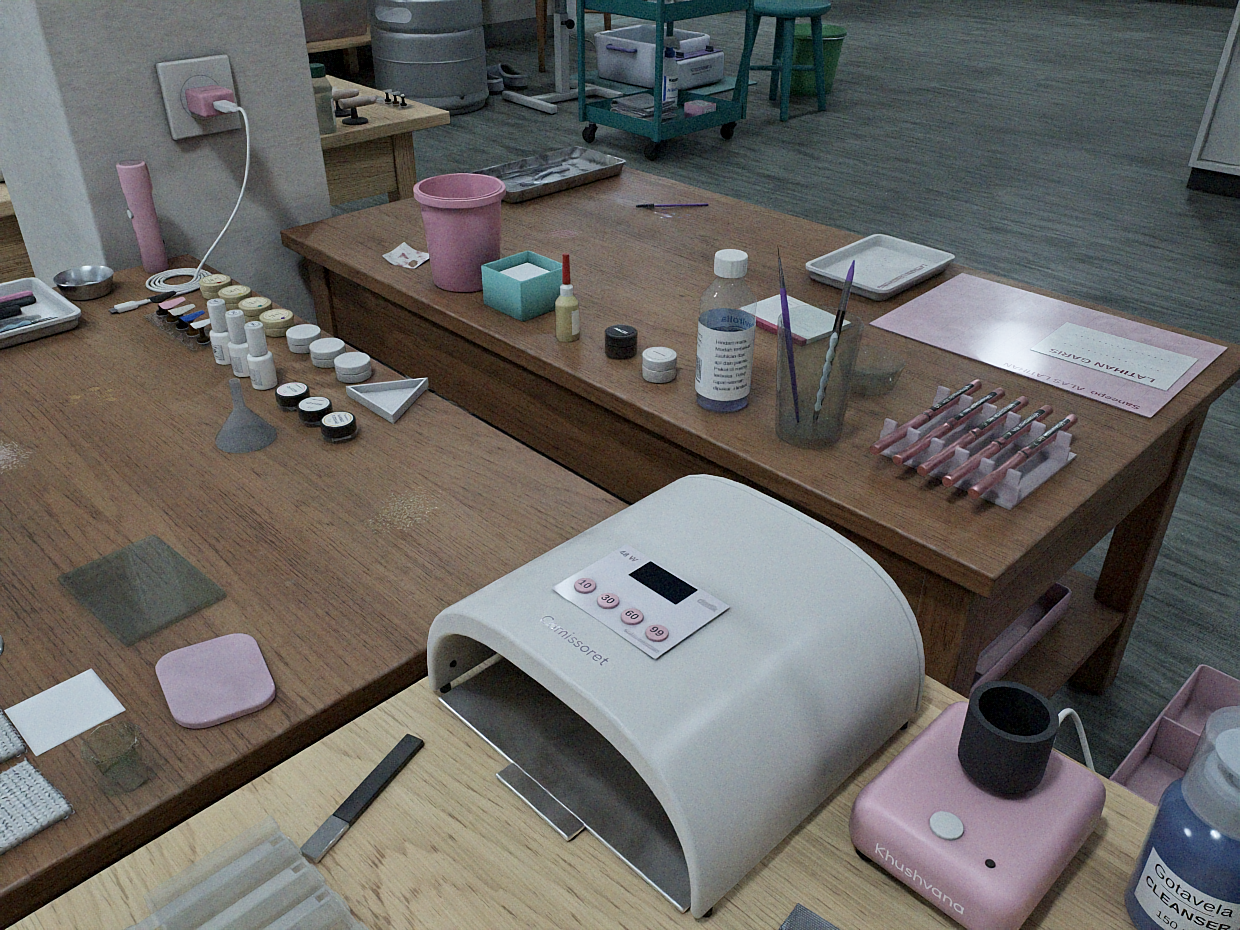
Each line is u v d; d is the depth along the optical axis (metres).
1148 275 2.435
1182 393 0.977
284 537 0.773
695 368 1.015
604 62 4.116
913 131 3.537
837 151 3.324
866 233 2.673
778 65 3.704
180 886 0.523
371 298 1.288
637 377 0.998
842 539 0.611
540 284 1.102
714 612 0.550
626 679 0.509
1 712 0.615
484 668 0.656
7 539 0.769
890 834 0.510
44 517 0.793
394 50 3.552
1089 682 1.272
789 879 0.528
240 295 1.114
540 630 0.537
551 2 4.889
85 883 0.525
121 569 0.740
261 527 0.784
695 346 1.057
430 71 3.569
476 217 1.123
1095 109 3.801
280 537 0.773
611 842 0.541
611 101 3.284
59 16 1.099
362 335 1.340
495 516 0.798
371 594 0.717
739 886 0.525
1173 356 1.037
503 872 0.530
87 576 0.733
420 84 3.588
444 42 3.538
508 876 0.528
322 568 0.742
